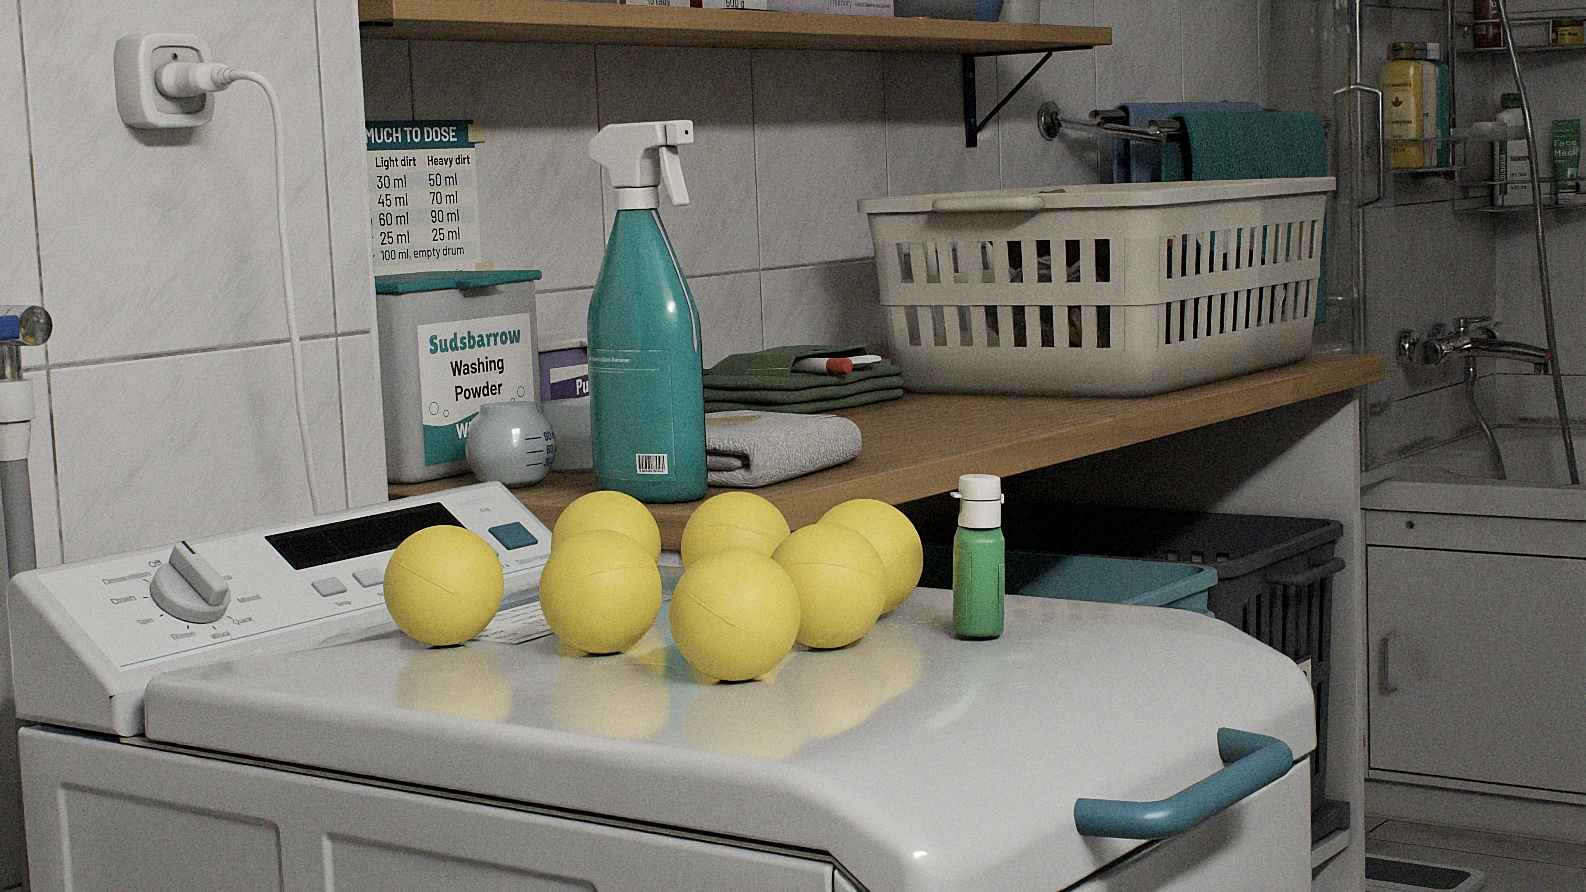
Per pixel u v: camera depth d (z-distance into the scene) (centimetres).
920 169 276.2
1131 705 117.1
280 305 168.0
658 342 167.4
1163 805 106.3
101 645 129.8
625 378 169.0
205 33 161.7
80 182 153.7
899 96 272.0
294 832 120.3
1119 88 315.3
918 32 239.9
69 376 153.5
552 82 223.4
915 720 108.8
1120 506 282.3
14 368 143.7
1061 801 106.7
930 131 277.7
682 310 167.6
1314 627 260.6
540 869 110.6
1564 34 415.9
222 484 164.3
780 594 115.3
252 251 165.7
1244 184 237.3
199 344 162.2
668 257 168.5
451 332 188.0
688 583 115.7
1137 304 224.5
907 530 130.1
